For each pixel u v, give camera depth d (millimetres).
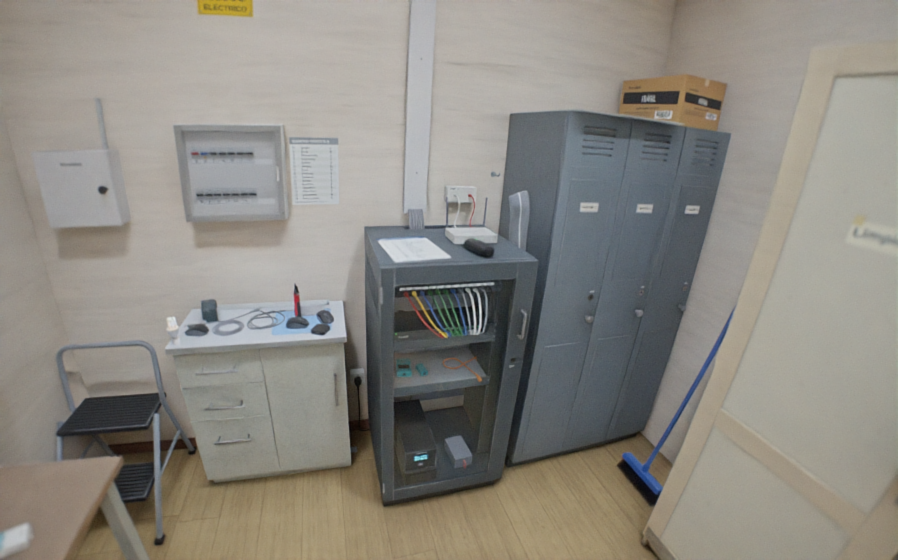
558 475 1927
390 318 1327
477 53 1653
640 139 1447
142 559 1094
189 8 1305
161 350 1723
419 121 1663
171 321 1365
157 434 1524
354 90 1575
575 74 1807
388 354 1376
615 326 1762
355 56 1528
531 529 1629
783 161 975
